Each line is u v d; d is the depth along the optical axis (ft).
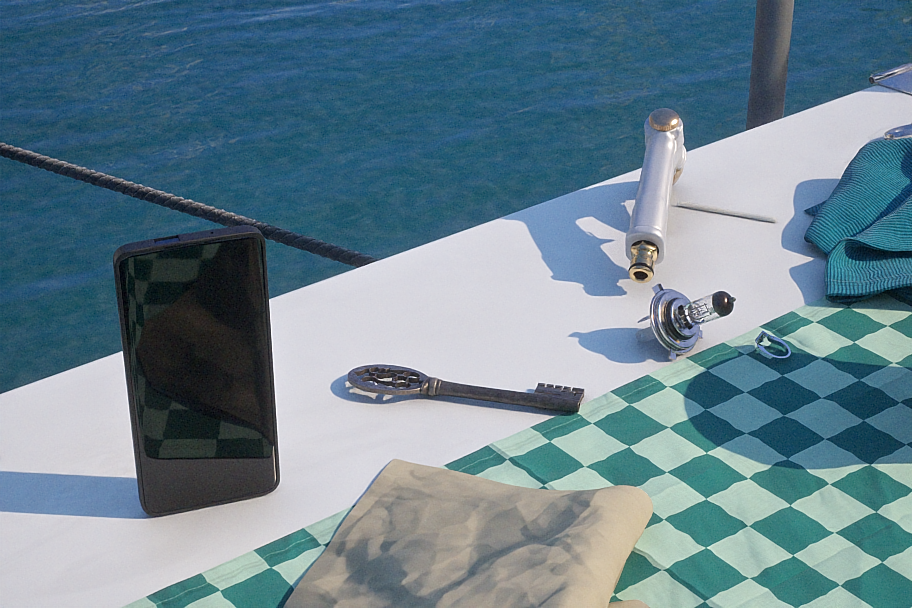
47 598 3.001
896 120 4.735
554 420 3.467
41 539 3.144
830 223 4.090
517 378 3.608
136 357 3.031
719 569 3.059
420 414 3.493
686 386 3.574
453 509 3.131
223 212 7.240
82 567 3.074
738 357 3.672
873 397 3.530
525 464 3.333
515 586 2.794
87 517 3.200
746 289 3.930
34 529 3.169
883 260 3.984
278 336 3.757
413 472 3.299
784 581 3.028
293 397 3.548
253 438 3.186
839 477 3.297
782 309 3.852
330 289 3.935
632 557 3.088
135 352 3.026
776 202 4.308
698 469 3.317
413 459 3.357
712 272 3.999
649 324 3.797
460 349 3.709
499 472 3.314
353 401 3.535
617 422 3.461
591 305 3.869
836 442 3.398
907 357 3.669
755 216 4.222
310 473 3.318
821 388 3.566
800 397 3.537
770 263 4.035
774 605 2.975
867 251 4.019
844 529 3.158
